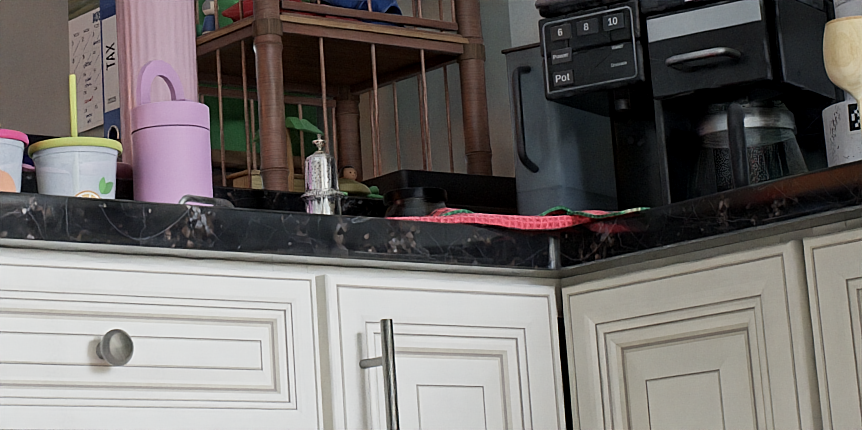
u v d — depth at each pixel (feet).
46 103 14.632
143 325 6.525
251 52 10.733
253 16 10.168
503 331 7.207
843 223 6.520
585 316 7.252
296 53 10.788
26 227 6.283
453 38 10.690
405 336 7.004
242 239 6.661
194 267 6.638
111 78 12.215
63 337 6.354
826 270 6.462
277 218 6.745
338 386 6.806
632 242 7.019
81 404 6.334
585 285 7.267
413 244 6.998
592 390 7.193
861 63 6.551
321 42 10.307
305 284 6.827
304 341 6.777
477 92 10.679
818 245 6.497
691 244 6.848
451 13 10.779
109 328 6.454
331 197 8.832
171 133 8.762
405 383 6.968
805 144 8.665
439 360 7.071
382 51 10.816
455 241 7.090
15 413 6.208
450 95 11.286
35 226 6.299
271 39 10.096
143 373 6.478
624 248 7.045
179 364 6.538
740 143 8.188
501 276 7.339
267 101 10.033
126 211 6.469
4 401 6.206
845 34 6.583
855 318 6.368
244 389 6.663
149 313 6.535
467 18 10.766
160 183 8.721
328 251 6.818
